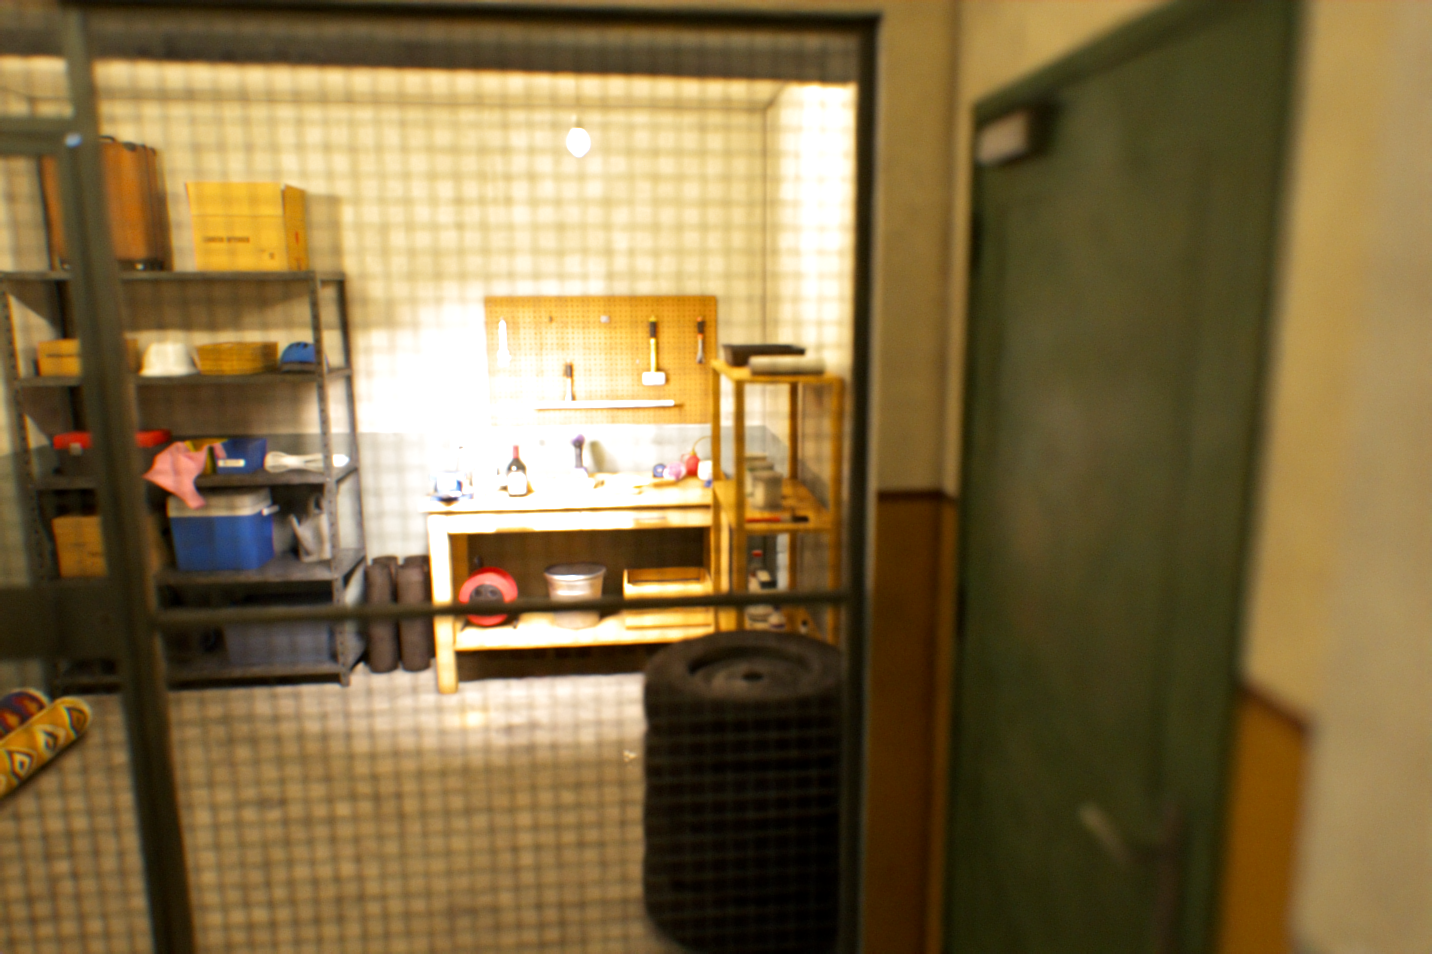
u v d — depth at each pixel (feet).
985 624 6.259
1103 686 4.698
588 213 15.273
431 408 15.558
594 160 15.140
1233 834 3.686
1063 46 4.952
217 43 7.077
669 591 14.889
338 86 13.459
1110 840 4.216
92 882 9.804
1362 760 3.021
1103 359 4.624
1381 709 2.940
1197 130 3.824
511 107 14.874
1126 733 4.488
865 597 7.351
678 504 14.124
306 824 10.864
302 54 7.171
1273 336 3.388
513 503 13.865
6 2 6.183
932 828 7.469
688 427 16.052
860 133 6.728
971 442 6.439
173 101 14.366
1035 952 5.584
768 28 6.553
